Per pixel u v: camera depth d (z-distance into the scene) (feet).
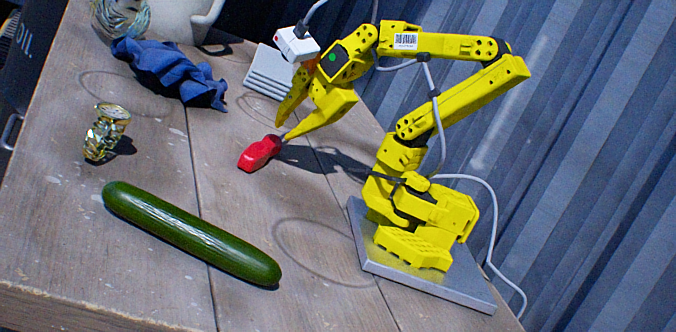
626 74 2.921
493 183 3.633
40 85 2.678
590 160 3.033
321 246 2.539
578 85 3.258
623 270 2.579
